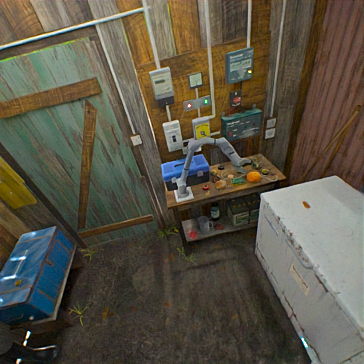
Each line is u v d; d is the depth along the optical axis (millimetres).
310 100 1633
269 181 1601
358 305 846
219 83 1477
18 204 1856
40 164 1707
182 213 2329
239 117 1560
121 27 1222
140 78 1407
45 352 1658
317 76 1496
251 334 1519
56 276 1787
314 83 1550
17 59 1249
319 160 1697
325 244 1068
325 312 1018
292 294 1343
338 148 1406
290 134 1863
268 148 1924
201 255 2098
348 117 1340
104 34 1231
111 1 1145
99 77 1355
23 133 1530
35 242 1840
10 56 1236
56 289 1747
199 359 1471
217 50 1346
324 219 1181
